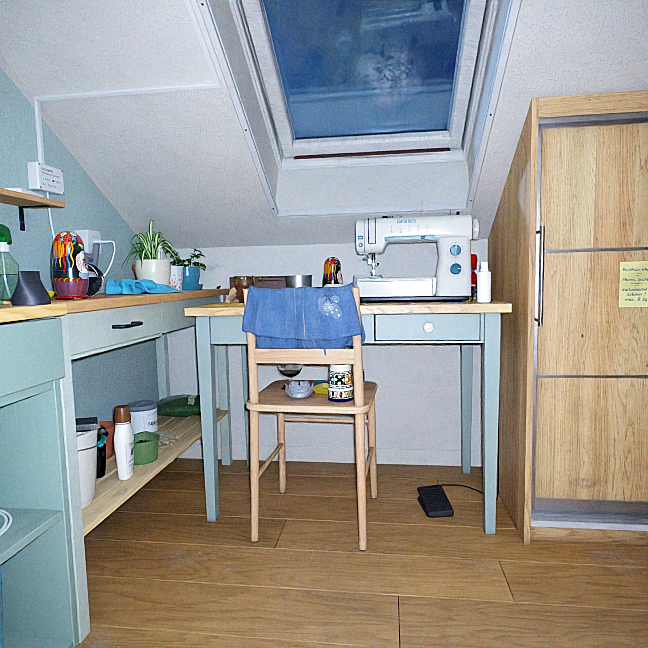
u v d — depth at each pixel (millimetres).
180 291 1699
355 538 1606
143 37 1316
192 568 1459
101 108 1542
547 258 1502
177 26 1283
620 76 1356
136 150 1703
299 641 1158
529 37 1266
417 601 1290
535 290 1511
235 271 2244
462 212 1931
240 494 1952
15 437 1037
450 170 2009
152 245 1741
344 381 1558
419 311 1543
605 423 1527
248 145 1656
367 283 1704
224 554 1530
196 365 2312
